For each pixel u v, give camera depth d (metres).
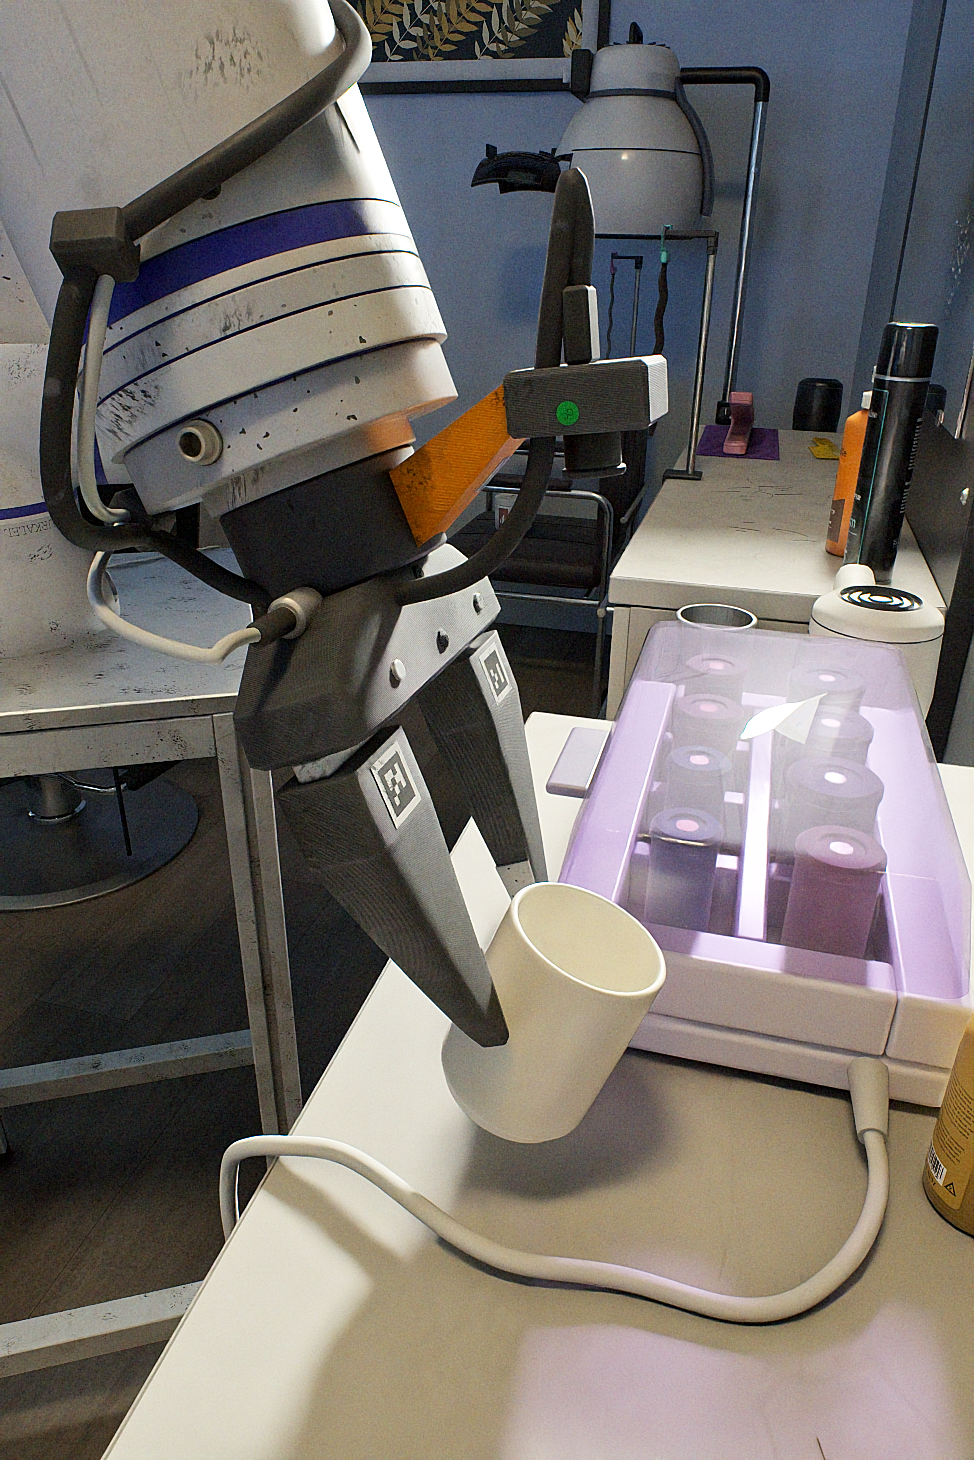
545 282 0.237
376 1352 0.296
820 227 2.710
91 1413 1.079
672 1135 0.372
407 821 0.261
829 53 2.541
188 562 0.279
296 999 1.692
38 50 0.212
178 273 0.223
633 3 2.605
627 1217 0.339
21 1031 1.608
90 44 0.210
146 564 1.066
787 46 2.558
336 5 0.262
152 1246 1.265
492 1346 0.298
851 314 2.779
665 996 0.387
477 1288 0.315
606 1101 0.386
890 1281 0.319
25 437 0.773
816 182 2.668
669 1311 0.309
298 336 0.230
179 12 0.212
